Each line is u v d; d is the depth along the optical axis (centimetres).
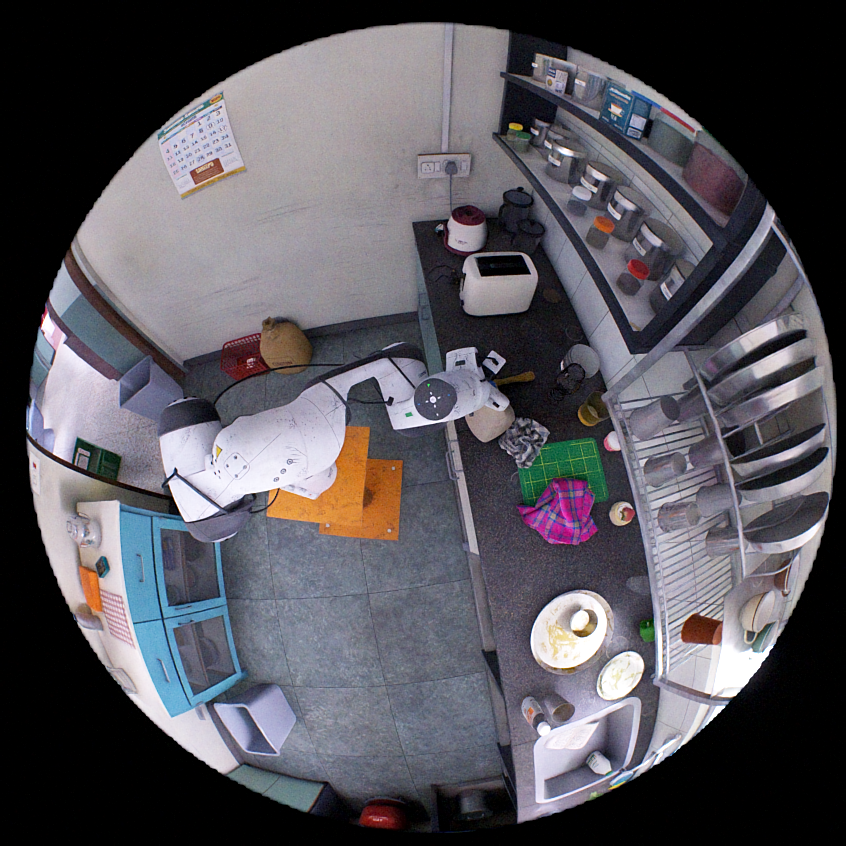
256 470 35.3
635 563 86.9
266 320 162.9
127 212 72.7
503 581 86.3
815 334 21.7
